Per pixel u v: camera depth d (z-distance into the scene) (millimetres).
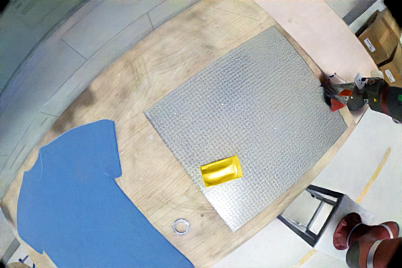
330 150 672
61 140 684
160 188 672
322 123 679
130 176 676
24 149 634
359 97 485
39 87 488
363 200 1502
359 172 1523
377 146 1534
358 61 692
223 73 694
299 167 671
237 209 665
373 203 1496
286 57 696
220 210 665
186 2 676
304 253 1485
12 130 497
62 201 667
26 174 676
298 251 1488
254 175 671
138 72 698
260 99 687
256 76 692
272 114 683
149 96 692
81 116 692
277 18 705
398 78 1219
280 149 676
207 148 679
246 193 668
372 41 1278
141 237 658
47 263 652
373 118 1553
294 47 699
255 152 676
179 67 697
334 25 704
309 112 682
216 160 676
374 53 1349
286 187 667
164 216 666
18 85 365
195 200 669
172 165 677
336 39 699
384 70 1364
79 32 453
